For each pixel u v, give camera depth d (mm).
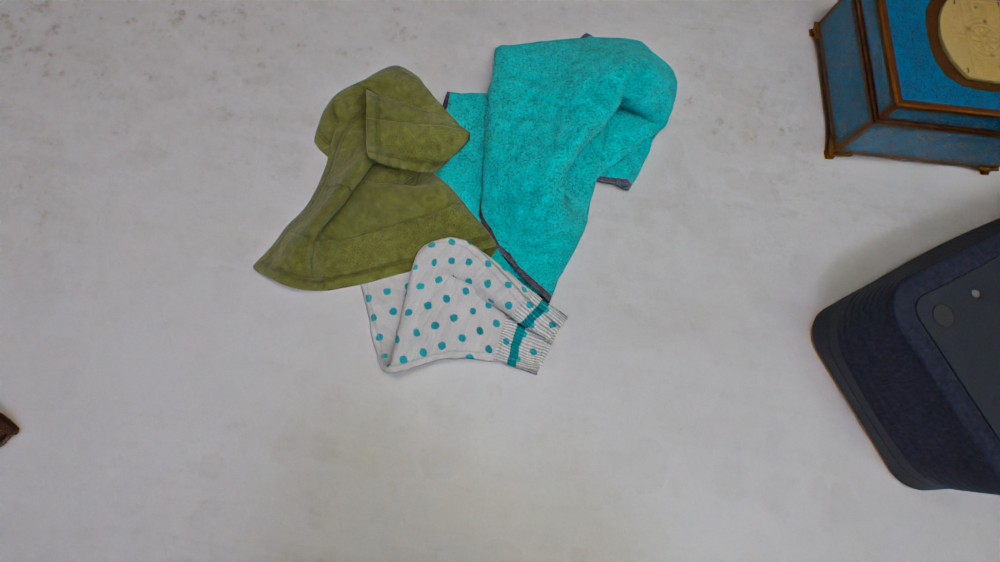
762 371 436
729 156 486
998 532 420
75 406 381
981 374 356
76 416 380
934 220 488
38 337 391
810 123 503
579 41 463
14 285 399
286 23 479
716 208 471
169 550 364
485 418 406
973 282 373
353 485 385
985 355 360
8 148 426
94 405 383
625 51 433
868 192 489
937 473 379
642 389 423
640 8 520
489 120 432
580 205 435
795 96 510
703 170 479
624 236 455
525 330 424
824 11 540
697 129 490
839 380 428
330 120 448
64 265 406
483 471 396
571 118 409
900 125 443
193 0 476
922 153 481
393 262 422
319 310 415
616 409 417
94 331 396
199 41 466
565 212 412
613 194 465
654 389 424
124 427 381
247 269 418
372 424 397
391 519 382
